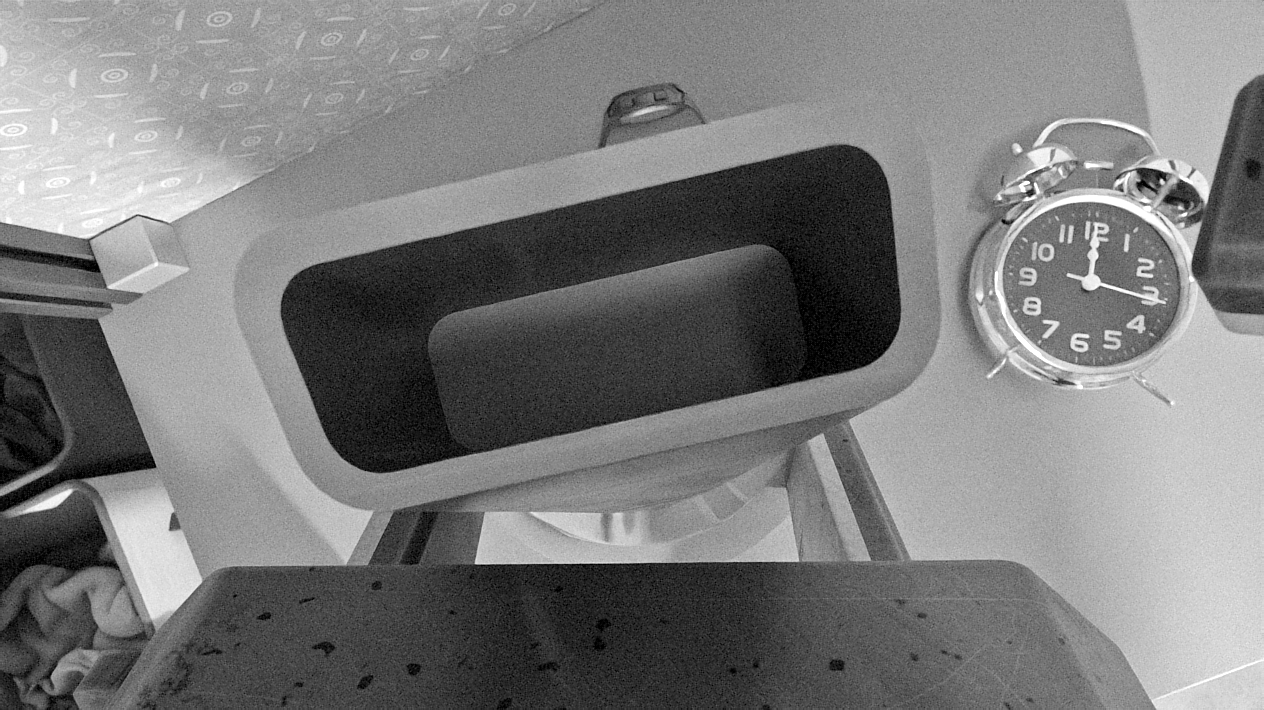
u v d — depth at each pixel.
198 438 0.590
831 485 0.125
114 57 0.402
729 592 0.090
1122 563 0.506
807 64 0.537
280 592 0.094
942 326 0.523
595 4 0.555
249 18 0.417
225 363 0.588
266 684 0.083
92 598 0.948
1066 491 0.511
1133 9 0.511
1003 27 0.521
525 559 0.557
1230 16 0.504
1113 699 0.082
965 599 0.088
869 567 0.092
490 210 0.061
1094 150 0.513
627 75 0.553
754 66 0.542
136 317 0.598
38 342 0.838
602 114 0.555
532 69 0.562
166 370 0.595
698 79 0.547
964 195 0.523
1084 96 0.514
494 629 0.087
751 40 0.543
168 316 0.595
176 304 0.594
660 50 0.551
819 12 0.537
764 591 0.090
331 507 0.576
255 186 0.588
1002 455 0.517
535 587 0.092
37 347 0.836
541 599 0.091
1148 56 0.510
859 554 0.110
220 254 0.591
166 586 0.858
